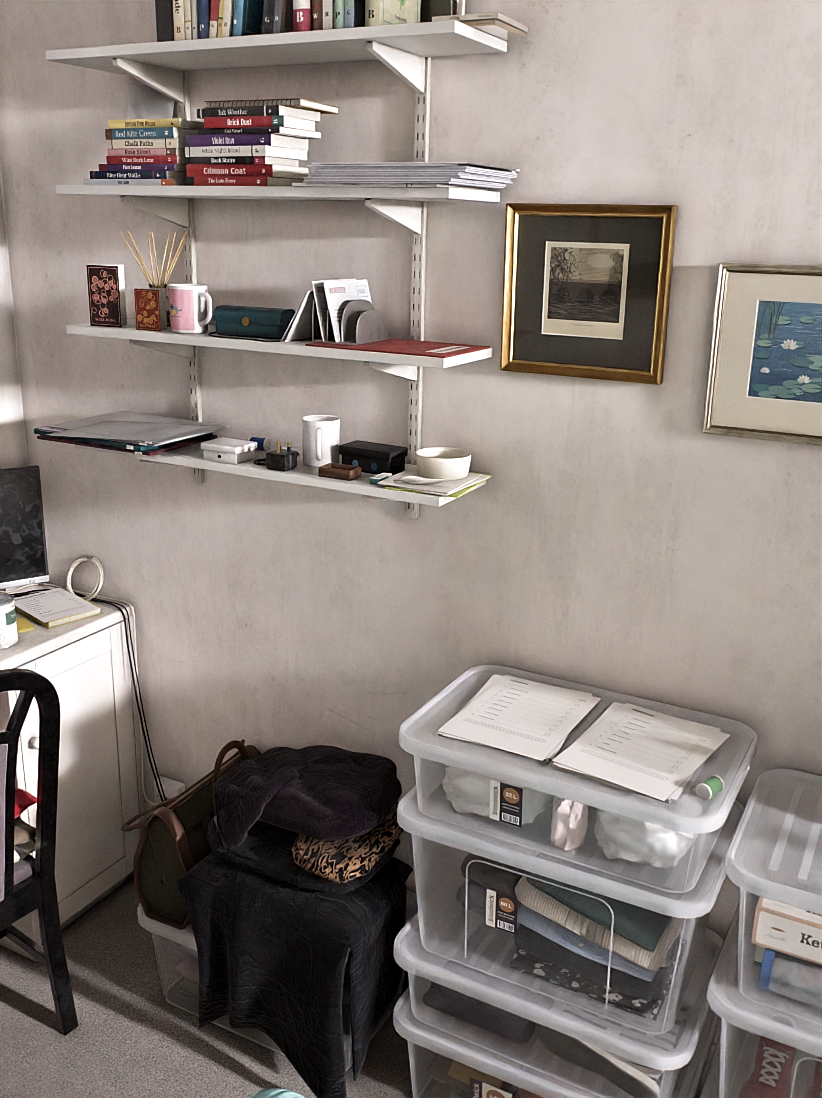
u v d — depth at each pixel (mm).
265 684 2539
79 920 2745
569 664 2126
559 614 2107
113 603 2676
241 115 1906
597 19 1778
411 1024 2416
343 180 1810
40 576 2674
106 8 2250
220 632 2566
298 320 2004
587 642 2094
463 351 1907
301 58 1977
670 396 1886
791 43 1649
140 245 2373
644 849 1764
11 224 2545
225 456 2135
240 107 1903
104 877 2764
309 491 2325
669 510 1942
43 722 2088
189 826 2303
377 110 2013
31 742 2442
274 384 2295
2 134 2484
